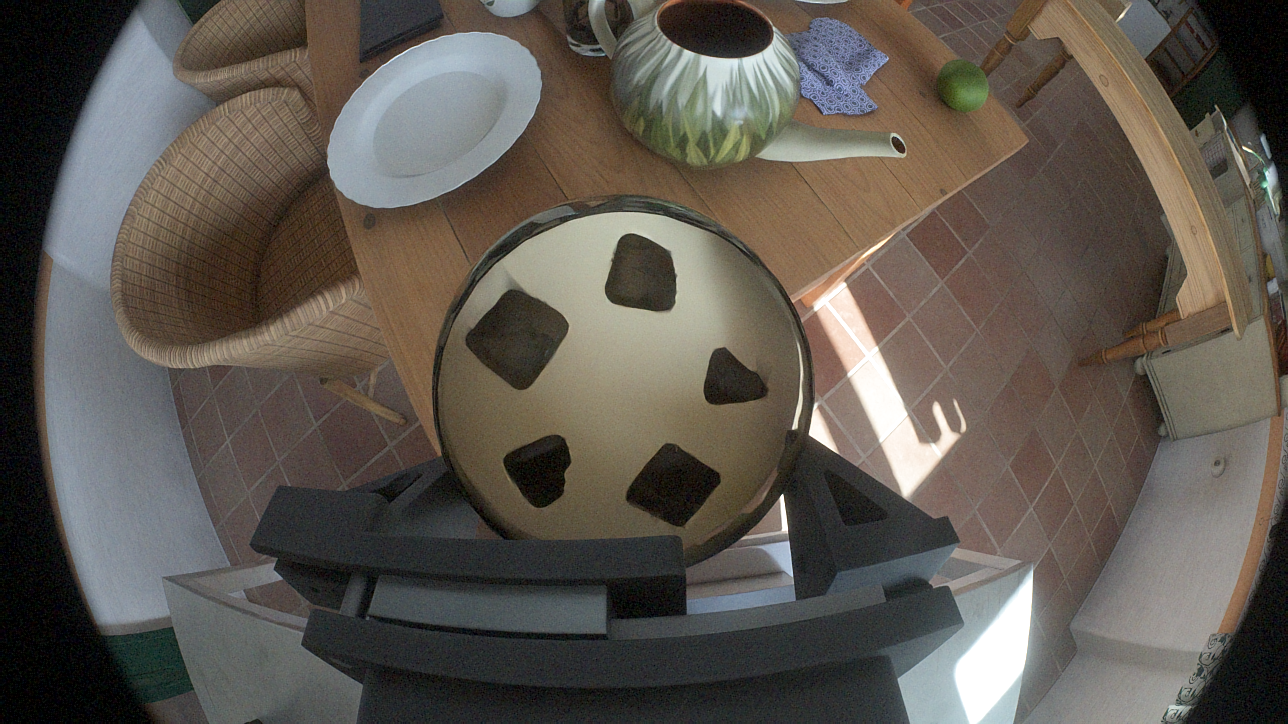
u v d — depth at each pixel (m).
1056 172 1.479
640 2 0.308
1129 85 0.665
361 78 0.428
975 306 1.270
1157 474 1.129
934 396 1.191
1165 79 2.035
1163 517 0.946
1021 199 1.404
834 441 1.144
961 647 0.351
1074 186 1.478
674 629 0.062
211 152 0.491
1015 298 1.294
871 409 1.170
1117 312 1.345
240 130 0.528
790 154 0.357
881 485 0.103
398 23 0.431
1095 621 0.932
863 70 0.456
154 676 0.297
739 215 0.408
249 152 0.575
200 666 0.261
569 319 0.111
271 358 0.468
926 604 0.053
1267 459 0.426
